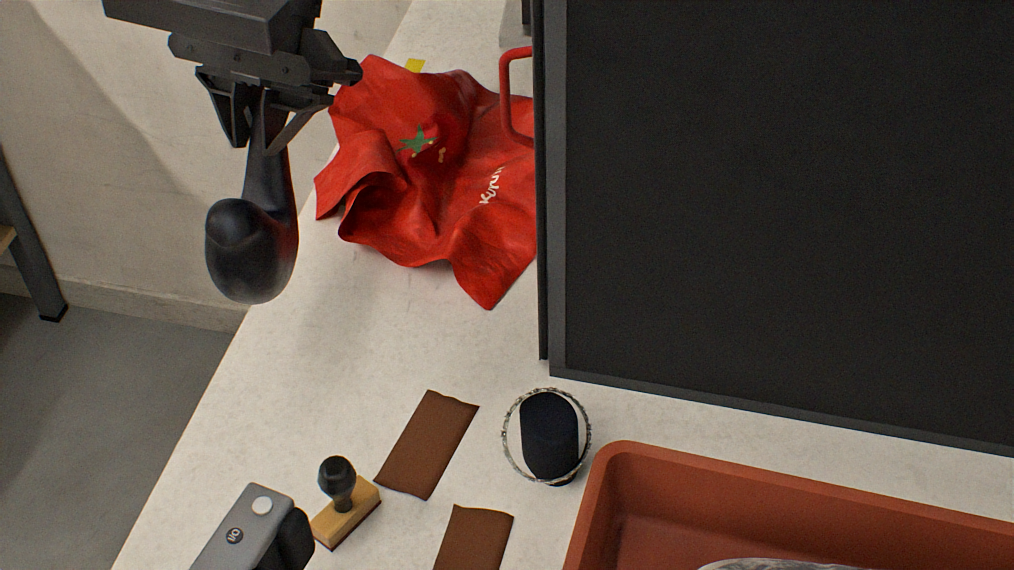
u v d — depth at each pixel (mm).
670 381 958
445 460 937
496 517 896
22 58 1765
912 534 815
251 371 1008
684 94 755
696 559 864
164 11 743
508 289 1062
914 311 837
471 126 1206
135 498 1880
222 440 959
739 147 774
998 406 883
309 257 1100
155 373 2055
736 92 744
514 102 1216
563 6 730
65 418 1995
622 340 938
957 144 730
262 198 881
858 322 859
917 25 680
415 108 1150
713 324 898
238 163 1808
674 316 903
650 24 725
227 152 1797
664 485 858
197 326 2123
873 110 728
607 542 873
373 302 1057
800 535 850
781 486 822
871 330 861
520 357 1007
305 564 780
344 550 885
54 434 1973
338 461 855
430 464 935
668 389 965
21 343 2115
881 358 879
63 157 1902
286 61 804
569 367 978
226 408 982
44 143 1889
